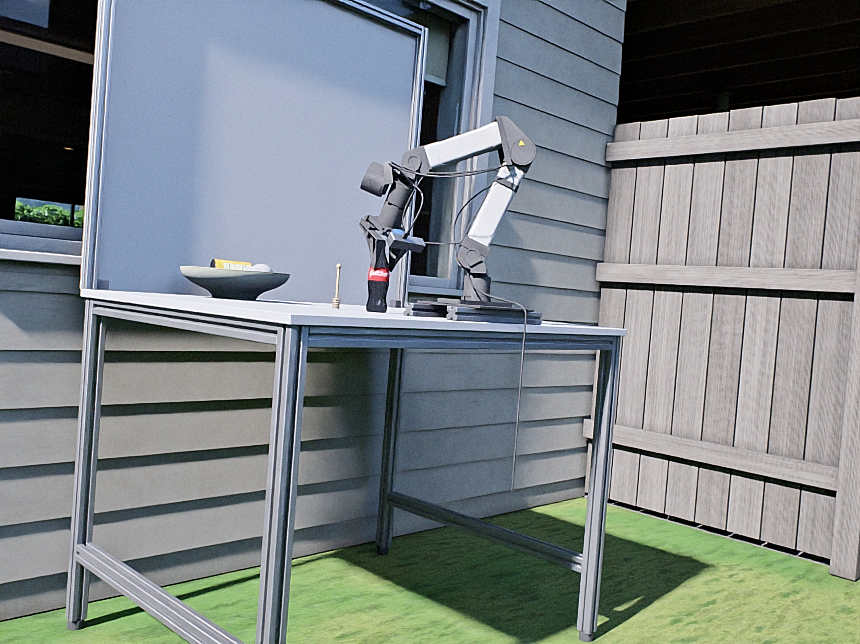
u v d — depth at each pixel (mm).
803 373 3115
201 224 2236
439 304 1811
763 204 3252
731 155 3356
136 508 2263
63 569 2126
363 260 2672
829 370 3047
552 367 3599
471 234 1828
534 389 3521
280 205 2420
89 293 1972
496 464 3373
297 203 2464
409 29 2704
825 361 3059
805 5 4010
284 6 2378
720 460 3304
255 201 2356
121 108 2050
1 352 1984
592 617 2180
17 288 1994
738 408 3296
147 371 2254
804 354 3115
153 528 2301
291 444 1418
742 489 3272
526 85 3326
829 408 3042
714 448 3324
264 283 2043
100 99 1981
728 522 3309
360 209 2647
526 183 3376
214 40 2223
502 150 1890
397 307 2761
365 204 2661
